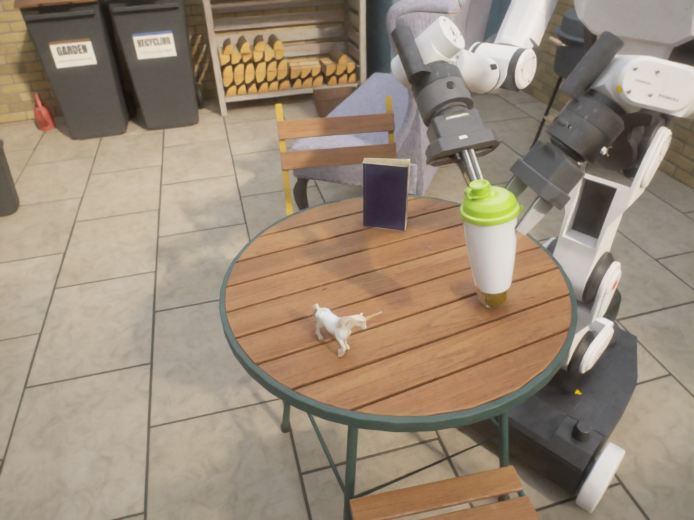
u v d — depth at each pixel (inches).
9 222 111.27
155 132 151.68
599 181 46.82
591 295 50.43
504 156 132.52
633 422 66.12
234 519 57.04
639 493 58.25
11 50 151.73
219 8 159.67
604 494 58.34
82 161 136.29
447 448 63.87
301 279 45.55
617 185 45.88
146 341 80.40
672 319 81.68
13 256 100.50
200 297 88.93
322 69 168.46
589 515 56.40
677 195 114.37
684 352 75.78
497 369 36.54
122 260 98.50
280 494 59.38
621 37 38.59
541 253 47.92
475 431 65.76
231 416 68.50
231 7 160.42
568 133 28.80
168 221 109.88
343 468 62.02
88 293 90.51
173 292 90.21
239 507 58.18
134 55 138.64
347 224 52.82
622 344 68.36
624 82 26.74
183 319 84.43
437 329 40.02
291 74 162.60
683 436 64.12
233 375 74.38
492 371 36.41
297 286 44.75
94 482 60.93
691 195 114.24
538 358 37.29
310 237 51.00
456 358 37.50
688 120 114.16
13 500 59.09
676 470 60.37
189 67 144.22
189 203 116.05
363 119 71.30
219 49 158.86
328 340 39.44
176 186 123.01
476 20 93.66
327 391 35.31
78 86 139.33
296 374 36.62
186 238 104.27
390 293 43.70
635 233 102.09
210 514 57.55
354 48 168.68
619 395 61.50
